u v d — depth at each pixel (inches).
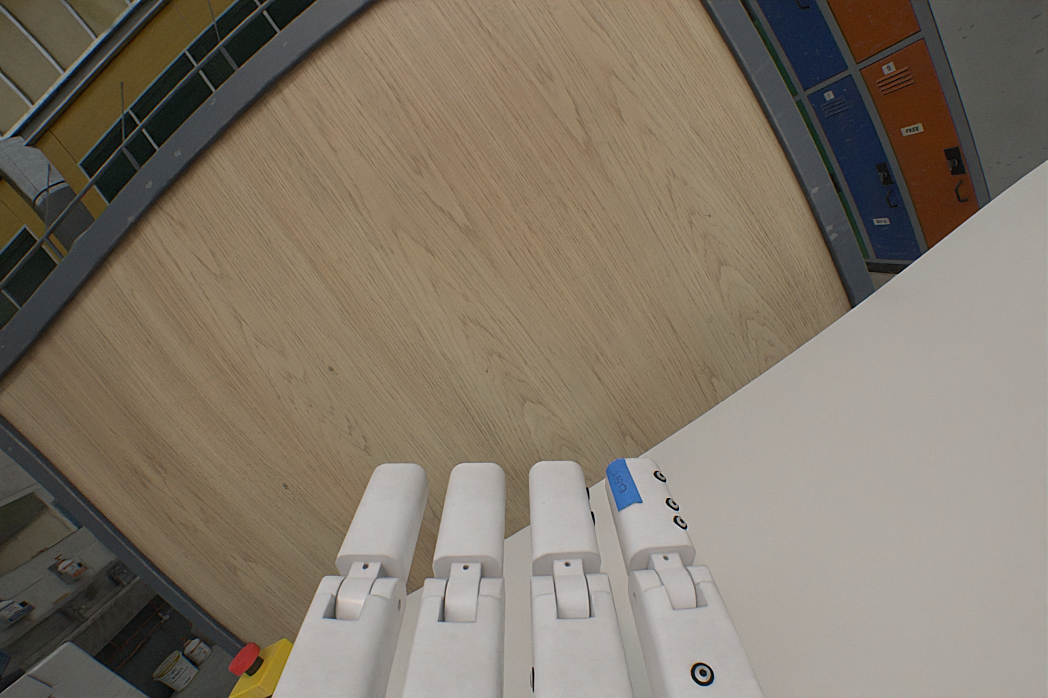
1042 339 9.00
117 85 148.66
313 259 18.87
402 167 18.09
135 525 22.13
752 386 16.39
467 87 17.35
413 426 21.43
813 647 7.40
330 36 16.22
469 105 17.57
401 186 18.30
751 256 20.18
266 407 20.64
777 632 8.16
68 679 40.21
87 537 107.03
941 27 35.95
